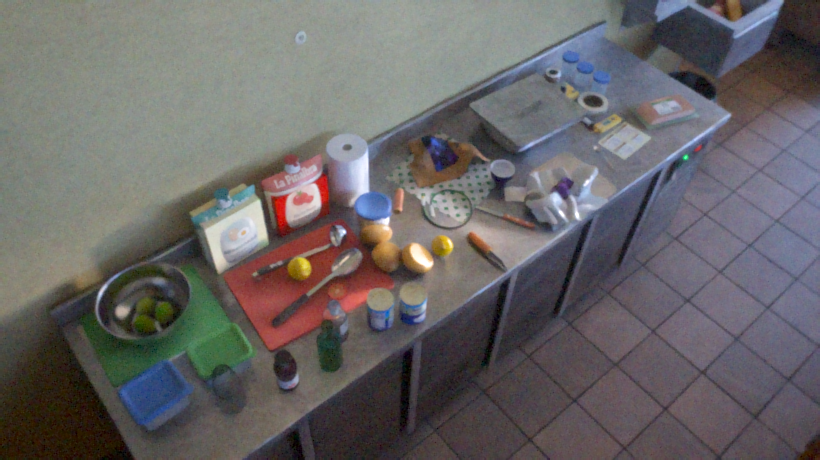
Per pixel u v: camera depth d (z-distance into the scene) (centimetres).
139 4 142.2
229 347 169.6
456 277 196.3
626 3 273.3
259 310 184.9
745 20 286.3
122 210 173.6
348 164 198.3
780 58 421.7
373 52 198.9
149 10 144.5
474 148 222.2
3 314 168.6
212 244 184.1
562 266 236.5
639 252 314.8
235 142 185.1
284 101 187.6
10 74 133.2
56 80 140.4
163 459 158.7
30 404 194.9
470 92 240.8
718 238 322.2
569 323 288.4
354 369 175.9
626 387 269.3
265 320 182.9
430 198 216.1
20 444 202.7
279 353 163.0
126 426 163.6
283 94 185.8
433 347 203.1
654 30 312.4
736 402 266.6
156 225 184.7
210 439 162.3
